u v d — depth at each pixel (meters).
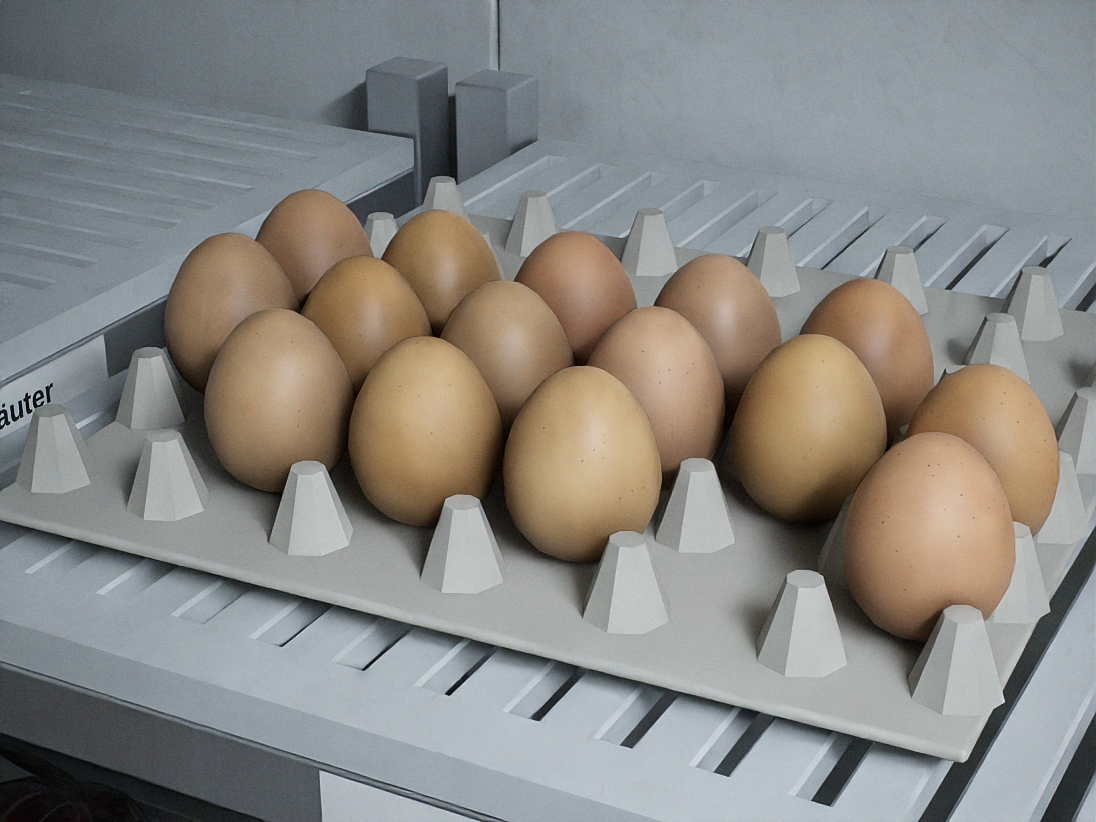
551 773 0.498
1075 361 0.701
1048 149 0.890
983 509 0.506
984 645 0.500
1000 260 0.827
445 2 1.005
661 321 0.588
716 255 0.634
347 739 0.519
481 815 0.507
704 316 0.623
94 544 0.615
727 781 0.495
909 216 0.877
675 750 0.507
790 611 0.515
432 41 1.017
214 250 0.645
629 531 0.540
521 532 0.563
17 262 0.823
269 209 0.884
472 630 0.538
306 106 1.068
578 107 0.992
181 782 0.555
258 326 0.585
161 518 0.593
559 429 0.543
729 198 0.899
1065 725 0.517
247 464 0.589
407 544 0.580
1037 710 0.524
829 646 0.517
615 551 0.533
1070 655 0.548
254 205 0.889
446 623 0.541
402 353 0.567
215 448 0.596
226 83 1.087
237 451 0.588
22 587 0.581
